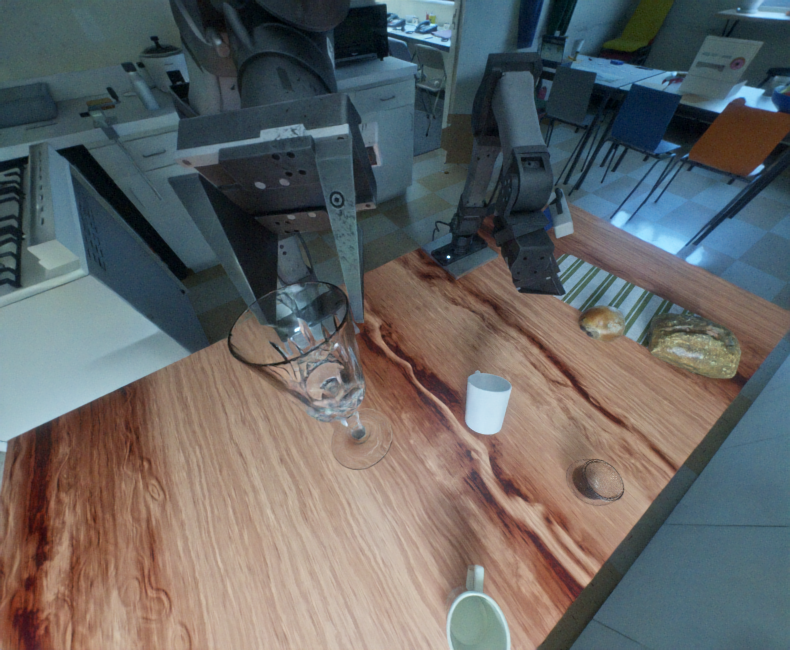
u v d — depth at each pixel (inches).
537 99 109.13
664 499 45.60
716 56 68.69
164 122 53.20
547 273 19.81
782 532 26.91
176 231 67.04
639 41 125.51
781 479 32.12
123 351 35.67
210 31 6.93
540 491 19.77
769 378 57.79
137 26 58.17
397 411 23.35
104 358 34.78
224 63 8.96
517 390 24.27
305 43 6.06
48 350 30.58
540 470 20.56
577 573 17.17
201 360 26.59
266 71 5.83
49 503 19.84
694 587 28.54
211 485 20.34
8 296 25.90
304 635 15.81
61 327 29.95
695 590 28.19
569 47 125.40
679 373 24.97
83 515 19.38
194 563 17.76
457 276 31.98
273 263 8.17
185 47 9.47
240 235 6.79
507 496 19.63
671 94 67.82
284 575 17.34
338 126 5.27
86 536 18.68
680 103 71.27
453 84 106.87
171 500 19.82
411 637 15.70
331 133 5.28
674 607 28.25
